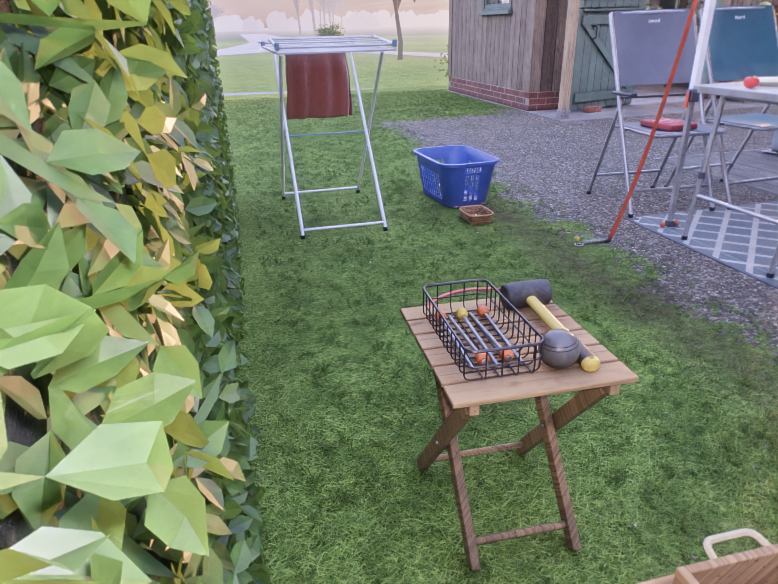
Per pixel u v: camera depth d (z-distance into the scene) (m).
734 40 3.459
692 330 2.106
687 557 1.226
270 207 3.684
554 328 1.172
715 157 4.662
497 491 1.404
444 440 1.195
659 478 1.435
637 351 1.981
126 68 0.368
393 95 9.421
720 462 1.483
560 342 1.041
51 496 0.279
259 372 1.915
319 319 2.252
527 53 7.177
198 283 0.724
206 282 0.708
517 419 1.656
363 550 1.257
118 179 0.479
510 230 3.167
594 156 4.828
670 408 1.689
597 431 1.601
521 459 1.505
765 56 3.499
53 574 0.205
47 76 0.466
